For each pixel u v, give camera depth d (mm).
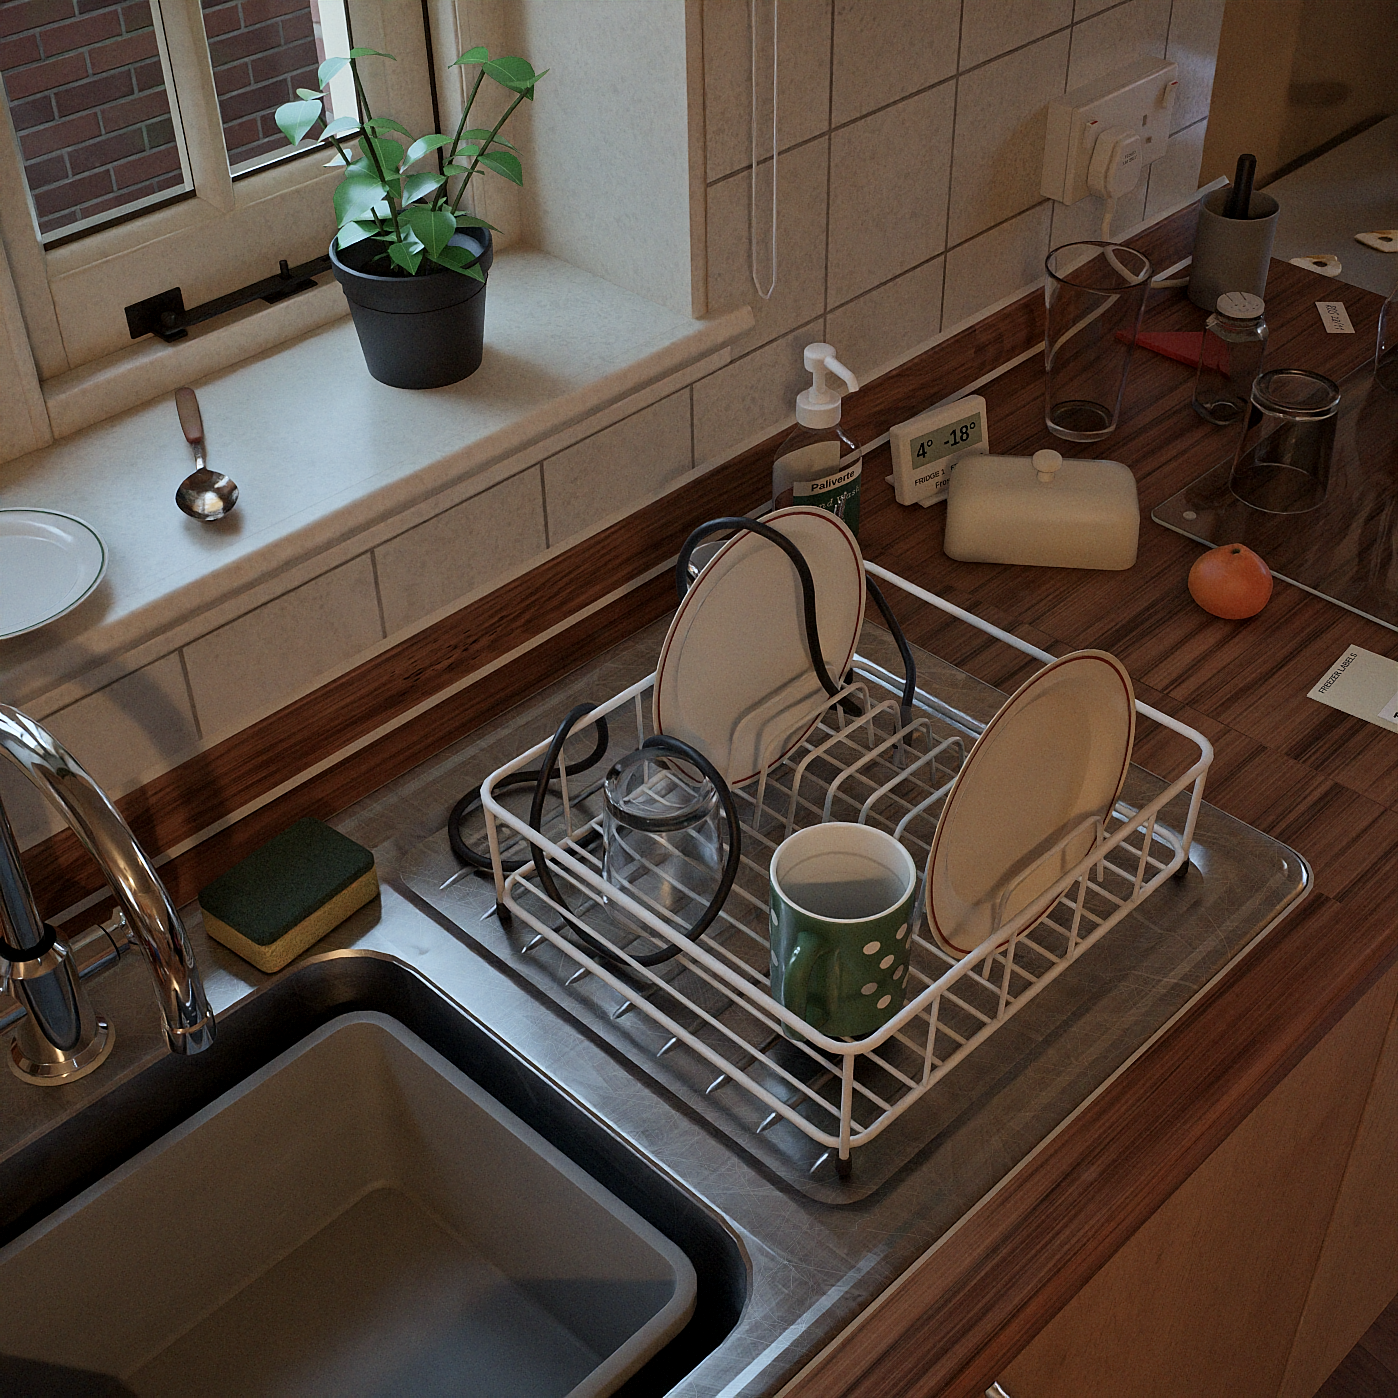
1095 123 1622
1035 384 1721
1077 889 1230
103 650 1138
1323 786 1297
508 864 1242
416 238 1305
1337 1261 1589
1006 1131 1073
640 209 1407
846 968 1066
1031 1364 1102
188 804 1254
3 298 1225
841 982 1073
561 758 1201
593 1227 1083
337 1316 1171
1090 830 1178
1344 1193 1495
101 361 1327
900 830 1156
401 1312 1173
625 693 1221
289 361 1383
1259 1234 1362
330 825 1276
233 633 1232
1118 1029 1129
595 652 1425
